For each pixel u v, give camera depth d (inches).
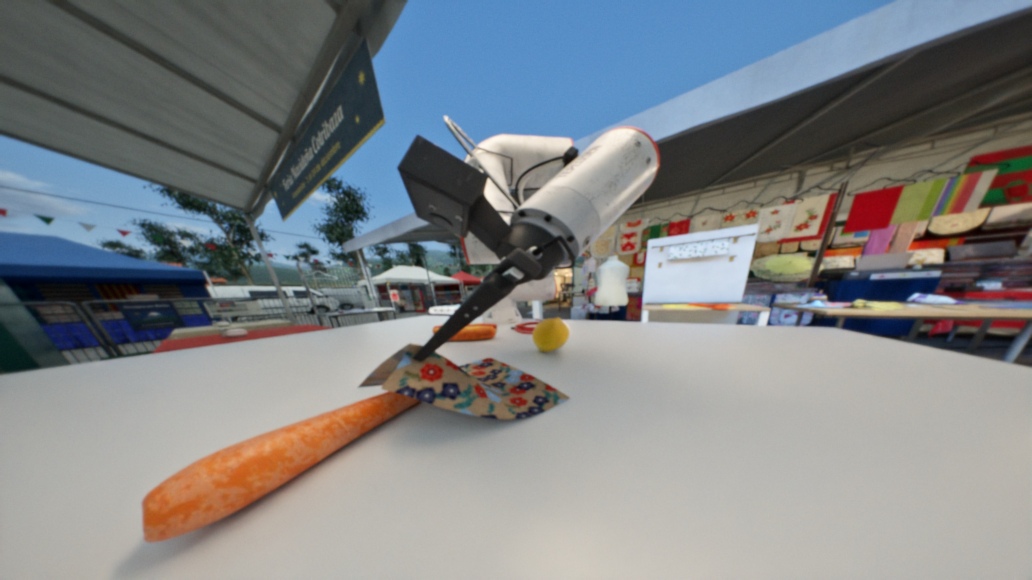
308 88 45.00
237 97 50.09
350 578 2.92
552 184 6.11
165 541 3.49
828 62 33.40
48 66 45.65
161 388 10.20
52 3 35.24
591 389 8.07
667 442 5.16
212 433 6.39
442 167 4.66
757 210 107.81
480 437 5.66
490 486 4.21
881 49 30.80
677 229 126.49
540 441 5.40
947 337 82.99
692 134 61.00
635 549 3.09
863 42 31.42
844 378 8.00
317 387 9.46
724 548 3.05
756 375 8.61
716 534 3.23
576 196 5.78
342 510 3.86
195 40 39.58
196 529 3.65
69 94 51.96
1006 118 110.23
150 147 67.75
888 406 6.17
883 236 95.33
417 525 3.55
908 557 2.86
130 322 83.57
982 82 60.74
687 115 42.70
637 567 2.89
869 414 5.86
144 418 7.46
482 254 10.21
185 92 49.58
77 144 68.12
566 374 9.61
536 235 5.91
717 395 7.21
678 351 12.17
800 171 147.53
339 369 11.79
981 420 5.42
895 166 143.99
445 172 4.69
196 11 35.56
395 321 34.60
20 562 3.29
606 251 148.97
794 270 140.75
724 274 68.13
